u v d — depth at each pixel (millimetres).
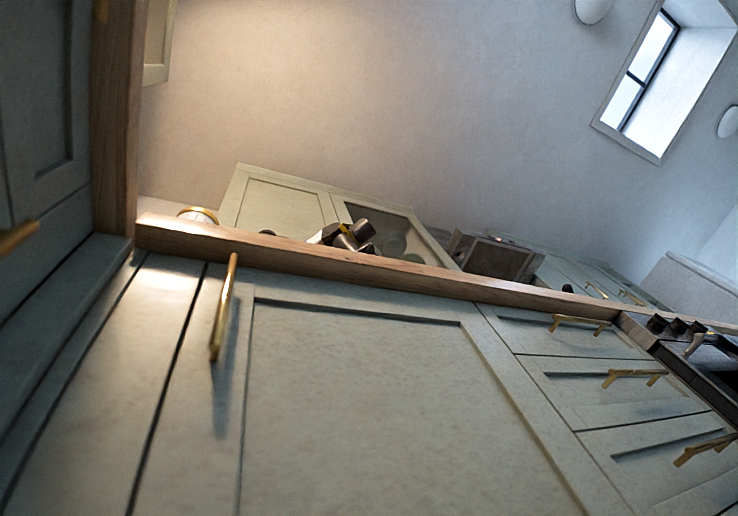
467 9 1606
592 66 1931
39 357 241
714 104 2329
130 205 411
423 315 539
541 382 487
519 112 1980
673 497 364
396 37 1601
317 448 291
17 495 176
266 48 1490
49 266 312
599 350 656
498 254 1653
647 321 812
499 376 465
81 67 297
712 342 704
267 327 402
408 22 1578
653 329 773
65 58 276
